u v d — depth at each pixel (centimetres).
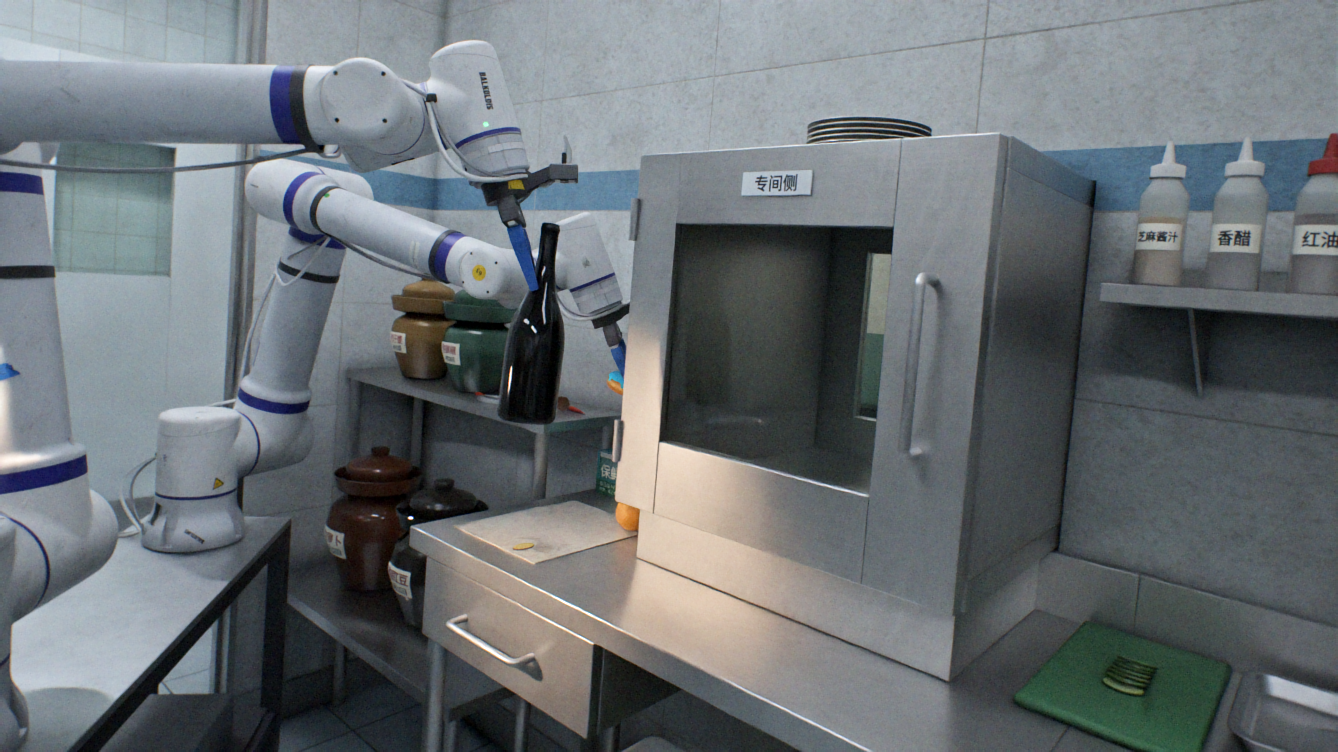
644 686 124.4
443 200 247.3
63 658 122.7
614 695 119.3
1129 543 122.2
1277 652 108.6
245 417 182.8
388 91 97.0
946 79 142.2
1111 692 99.8
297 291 180.9
